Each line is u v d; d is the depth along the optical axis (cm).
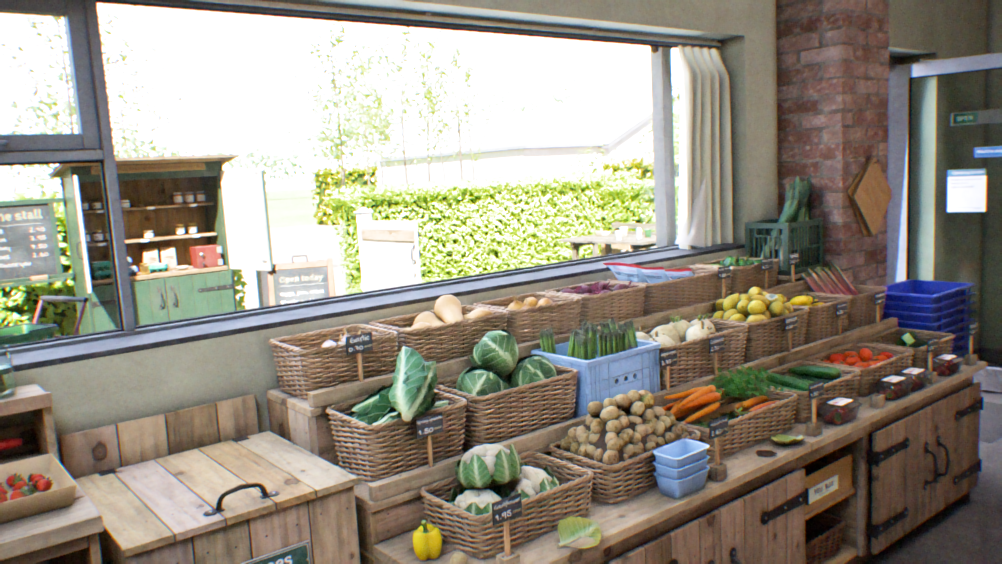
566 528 198.5
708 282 331.6
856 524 292.7
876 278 406.4
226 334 235.3
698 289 327.2
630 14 330.5
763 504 242.5
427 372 213.3
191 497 186.9
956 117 496.6
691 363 280.2
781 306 312.1
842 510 296.4
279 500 181.9
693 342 278.3
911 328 366.3
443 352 251.4
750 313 310.3
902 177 518.9
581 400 250.7
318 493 187.4
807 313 323.1
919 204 523.8
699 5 357.3
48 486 172.0
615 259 359.3
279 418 237.0
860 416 276.5
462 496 200.4
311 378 224.5
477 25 305.1
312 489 187.4
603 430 224.0
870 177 389.6
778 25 393.6
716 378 274.8
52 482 178.6
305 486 189.5
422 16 283.3
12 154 214.0
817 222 380.6
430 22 292.1
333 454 225.6
